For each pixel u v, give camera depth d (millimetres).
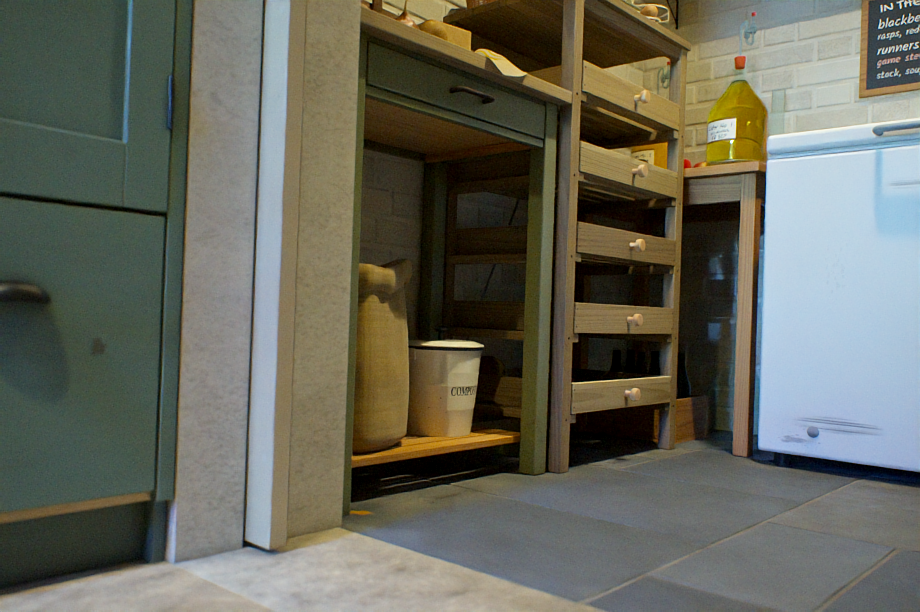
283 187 1165
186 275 1117
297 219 1185
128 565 1099
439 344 1764
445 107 1575
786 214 2044
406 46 1486
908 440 1844
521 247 1992
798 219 2024
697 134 2799
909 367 1848
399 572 1110
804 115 2558
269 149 1187
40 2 972
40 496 978
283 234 1167
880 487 1824
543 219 1822
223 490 1168
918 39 2336
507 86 1723
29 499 969
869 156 1918
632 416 2449
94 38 1021
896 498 1711
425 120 1684
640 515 1483
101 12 1027
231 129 1166
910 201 1857
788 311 2034
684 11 2846
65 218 993
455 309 2133
